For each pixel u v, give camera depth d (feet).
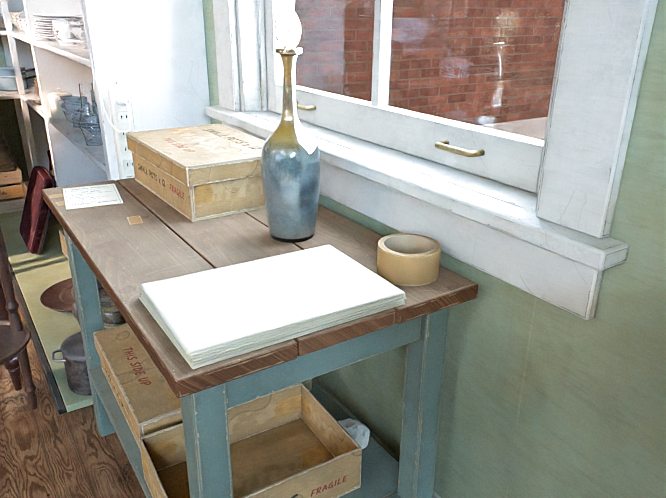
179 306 2.487
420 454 3.234
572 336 2.590
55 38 6.569
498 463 3.156
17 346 4.675
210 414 2.365
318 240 3.385
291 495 3.222
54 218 9.185
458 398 3.325
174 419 3.653
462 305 3.142
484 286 2.977
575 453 2.709
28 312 6.668
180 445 3.613
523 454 2.987
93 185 4.334
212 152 3.815
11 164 9.625
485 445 3.214
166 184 3.897
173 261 3.086
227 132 4.408
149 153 3.990
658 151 2.122
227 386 2.416
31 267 7.753
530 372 2.836
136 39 4.973
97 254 3.159
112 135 5.112
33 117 10.342
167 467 3.620
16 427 4.966
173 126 5.374
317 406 3.789
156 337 2.386
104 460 4.616
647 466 2.415
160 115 5.279
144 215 3.744
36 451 4.705
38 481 4.416
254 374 2.473
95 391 4.694
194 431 2.352
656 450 2.367
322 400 4.262
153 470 3.219
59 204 3.920
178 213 3.787
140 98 5.140
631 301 2.324
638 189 2.210
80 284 4.355
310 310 2.469
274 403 3.893
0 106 10.081
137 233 3.452
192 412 2.319
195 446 2.381
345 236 3.448
